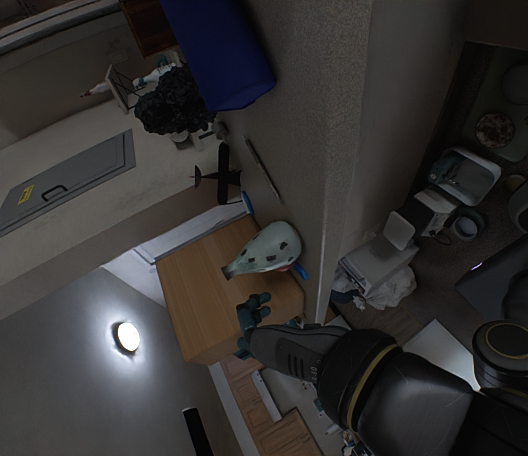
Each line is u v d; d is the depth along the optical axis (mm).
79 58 1173
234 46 167
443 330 1402
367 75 508
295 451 2564
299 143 222
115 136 909
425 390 90
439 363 1273
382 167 828
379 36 448
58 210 632
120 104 1033
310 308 589
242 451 2835
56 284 556
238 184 535
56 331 1301
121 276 2523
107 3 905
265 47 186
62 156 900
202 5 157
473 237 931
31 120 1223
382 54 485
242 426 3054
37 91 1152
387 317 2160
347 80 147
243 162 480
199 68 182
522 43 381
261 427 2791
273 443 2649
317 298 467
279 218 433
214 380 3536
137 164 723
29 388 934
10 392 836
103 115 1161
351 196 846
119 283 2464
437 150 959
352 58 137
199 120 345
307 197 269
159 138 820
